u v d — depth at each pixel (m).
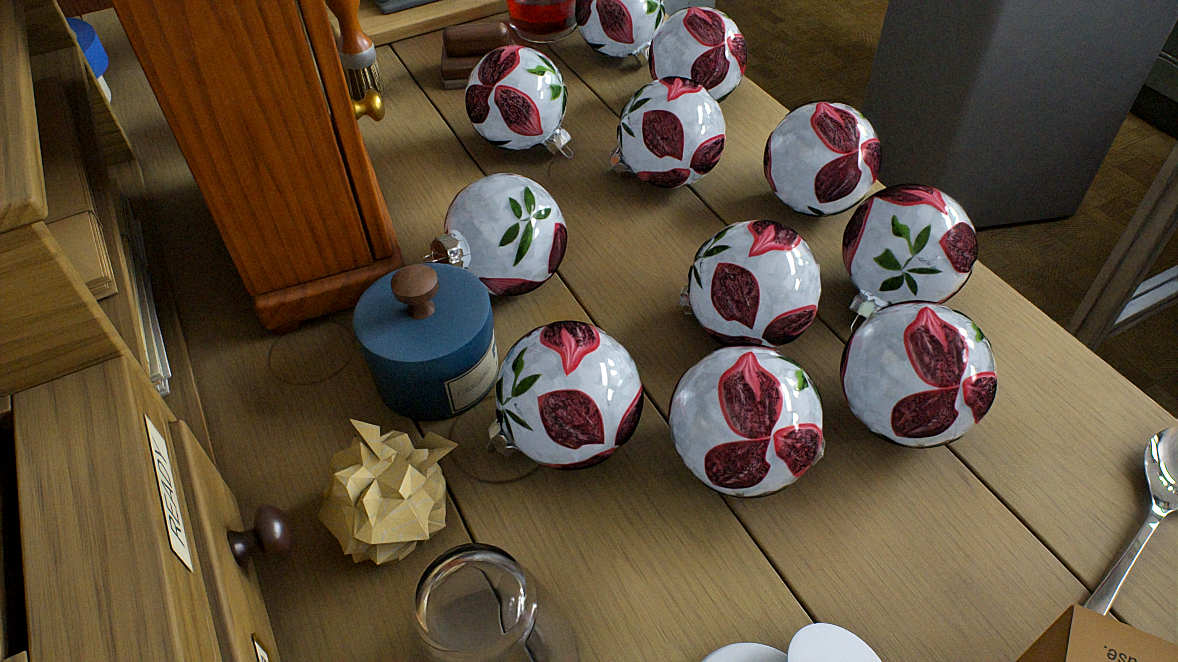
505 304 0.548
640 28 0.707
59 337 0.333
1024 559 0.417
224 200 0.457
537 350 0.418
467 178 0.641
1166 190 1.045
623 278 0.562
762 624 0.399
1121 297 1.159
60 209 0.438
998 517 0.434
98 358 0.348
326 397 0.499
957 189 1.595
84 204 0.440
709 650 0.391
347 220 0.496
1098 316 1.195
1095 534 0.425
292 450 0.474
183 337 0.526
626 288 0.555
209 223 0.613
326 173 0.469
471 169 0.649
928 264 0.478
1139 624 0.393
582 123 0.687
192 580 0.312
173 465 0.358
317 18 0.407
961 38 1.408
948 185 1.584
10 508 0.316
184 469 0.367
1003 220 1.680
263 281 0.505
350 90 0.713
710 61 0.638
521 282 0.515
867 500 0.443
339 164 0.468
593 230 0.596
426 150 0.667
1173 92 1.841
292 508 0.449
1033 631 0.393
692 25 0.638
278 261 0.499
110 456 0.316
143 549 0.289
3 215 0.287
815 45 2.218
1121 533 0.425
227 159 0.441
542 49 0.770
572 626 0.401
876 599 0.406
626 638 0.396
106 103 0.620
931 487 0.447
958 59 1.425
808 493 0.446
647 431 0.477
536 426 0.411
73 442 0.321
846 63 2.152
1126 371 1.445
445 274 0.487
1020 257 1.645
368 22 0.782
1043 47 1.382
